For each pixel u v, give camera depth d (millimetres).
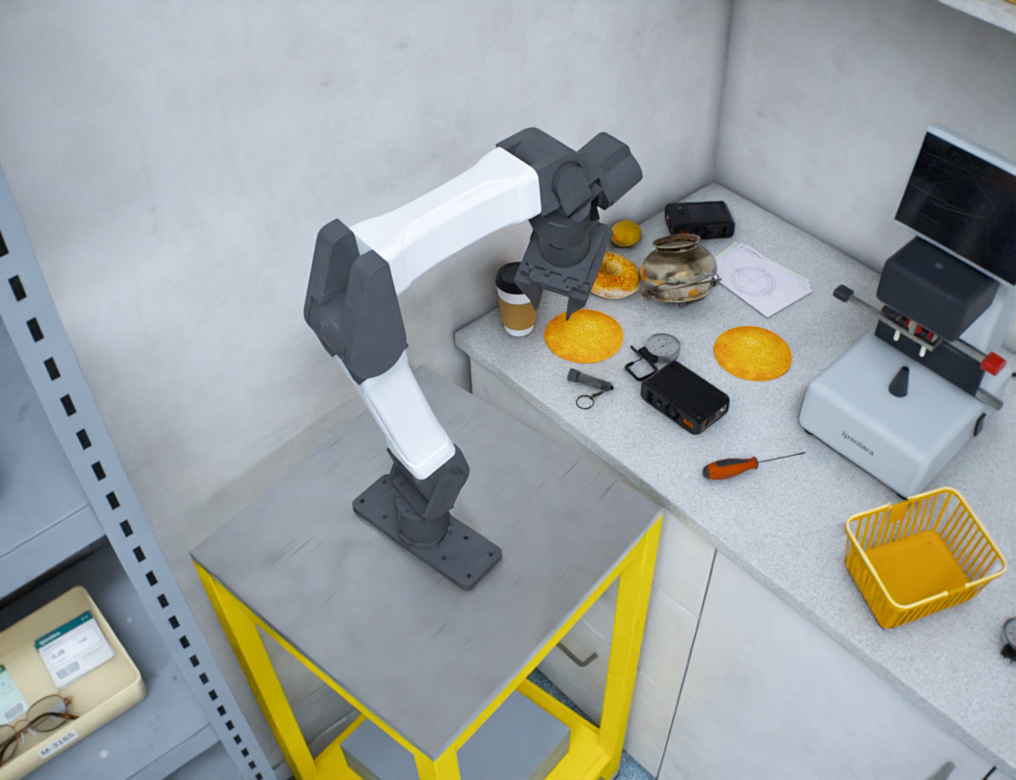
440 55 1208
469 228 939
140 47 930
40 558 762
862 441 1251
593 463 1406
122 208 1016
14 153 895
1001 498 1244
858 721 1195
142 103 966
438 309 1471
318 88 1111
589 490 1267
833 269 1601
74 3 856
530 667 1124
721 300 1549
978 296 1094
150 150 1003
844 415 1256
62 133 921
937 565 1170
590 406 1388
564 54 1359
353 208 1249
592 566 1182
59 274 1003
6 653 1101
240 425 1315
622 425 1364
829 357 1450
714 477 1278
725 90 1672
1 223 592
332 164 1187
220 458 1321
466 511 1248
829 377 1286
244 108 1057
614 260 1576
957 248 1123
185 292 1136
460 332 1510
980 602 1129
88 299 1045
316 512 1251
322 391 1392
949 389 1263
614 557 1191
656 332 1499
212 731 1062
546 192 965
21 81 861
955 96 1325
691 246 1481
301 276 1250
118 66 924
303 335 1308
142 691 1060
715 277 1585
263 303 1230
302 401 1375
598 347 1474
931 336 1259
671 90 1574
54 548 767
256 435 1346
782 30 1511
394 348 934
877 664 1086
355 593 1162
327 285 919
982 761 1032
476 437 1338
